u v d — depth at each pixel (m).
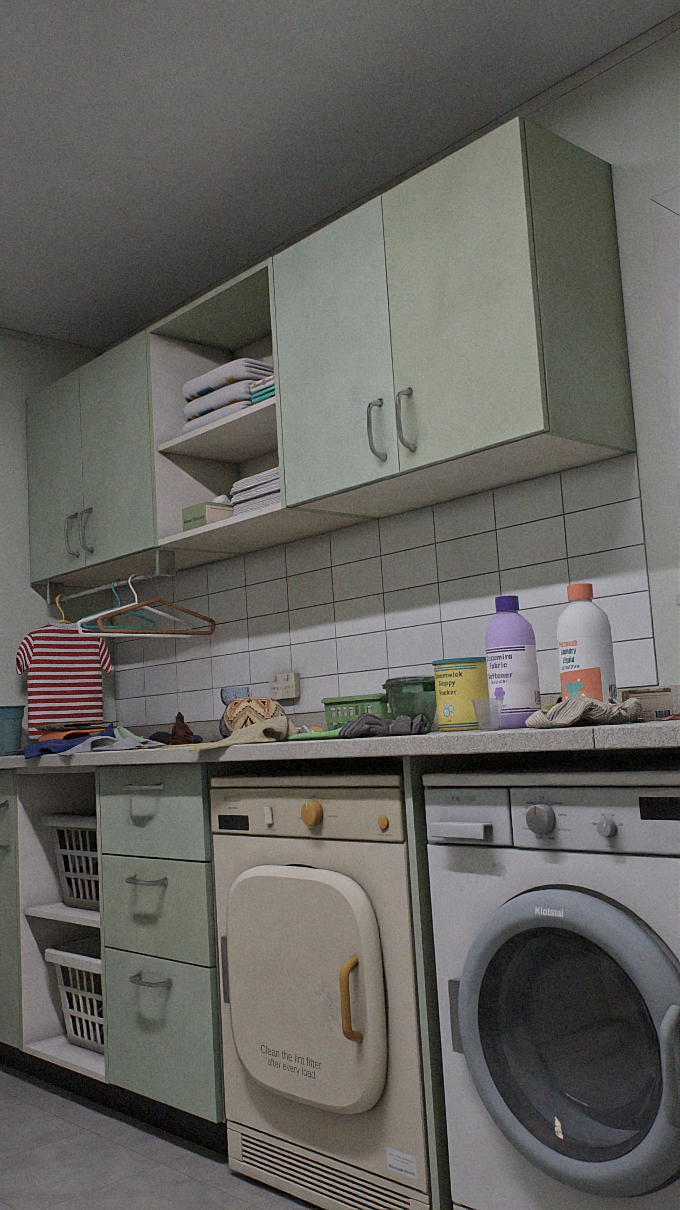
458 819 1.893
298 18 2.241
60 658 3.641
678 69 2.316
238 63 2.378
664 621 2.295
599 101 2.461
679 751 2.260
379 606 2.923
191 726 3.536
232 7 2.195
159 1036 2.542
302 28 2.273
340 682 3.028
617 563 2.379
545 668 2.512
